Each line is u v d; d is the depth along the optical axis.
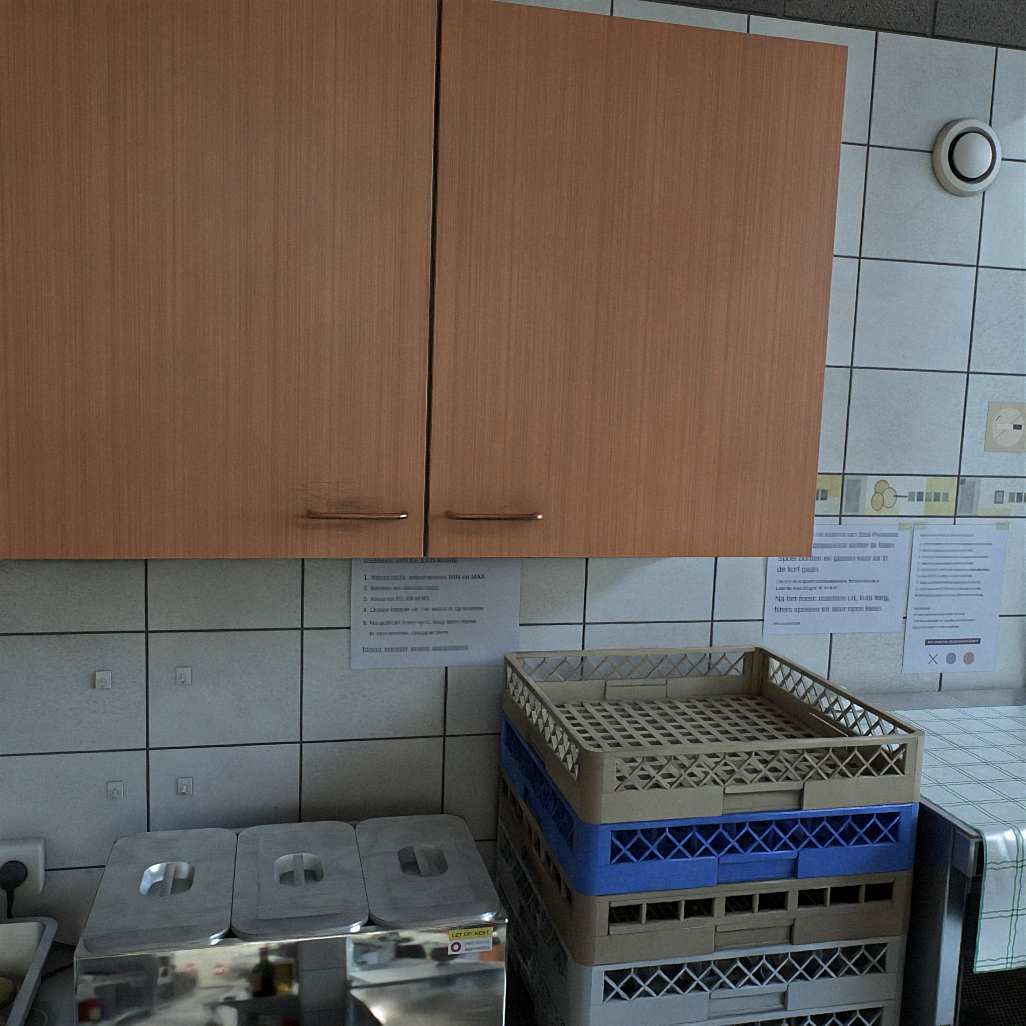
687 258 1.447
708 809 1.338
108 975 1.227
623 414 1.455
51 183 1.249
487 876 1.444
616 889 1.320
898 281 1.891
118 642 1.653
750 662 1.876
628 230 1.422
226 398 1.328
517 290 1.397
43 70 1.231
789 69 1.446
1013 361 1.969
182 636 1.675
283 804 1.750
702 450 1.489
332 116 1.314
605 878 1.315
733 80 1.430
